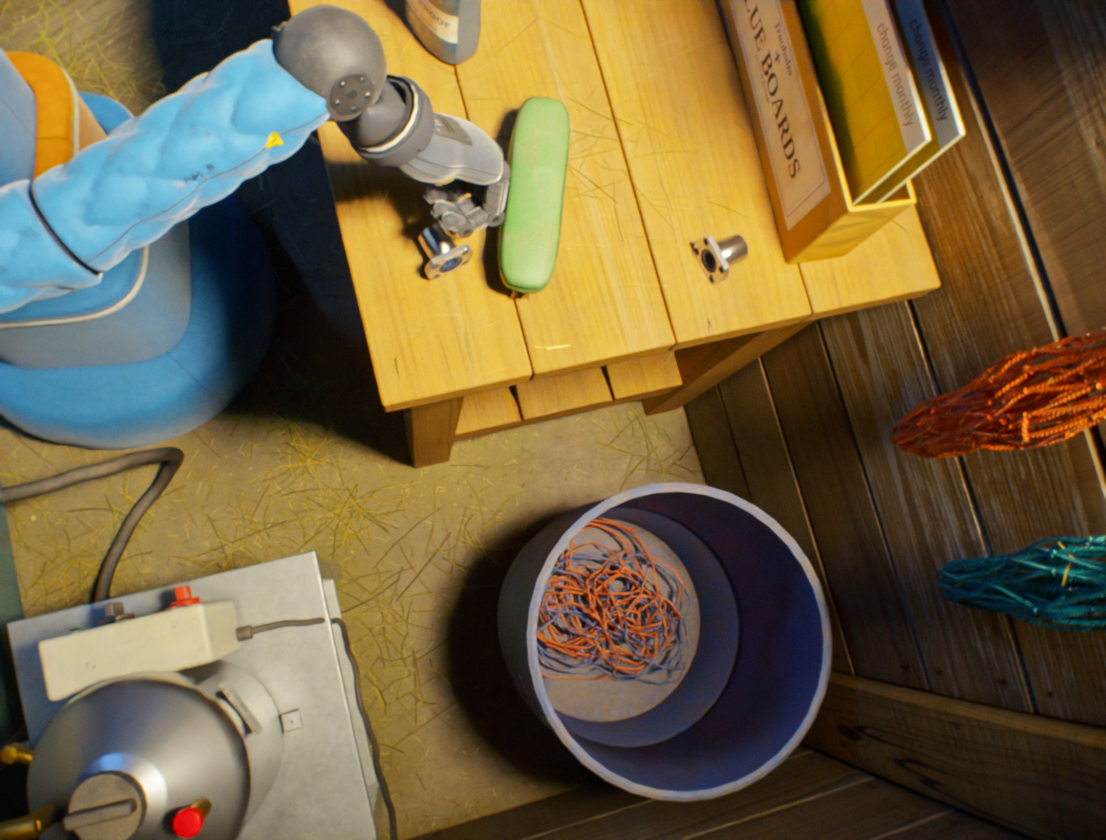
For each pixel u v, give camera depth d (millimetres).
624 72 872
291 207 1686
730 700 1375
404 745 1550
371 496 1614
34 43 1671
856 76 712
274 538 1578
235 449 1595
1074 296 721
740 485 1529
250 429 1605
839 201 746
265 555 1570
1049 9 668
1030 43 697
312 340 1648
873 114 699
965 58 785
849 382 1102
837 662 1319
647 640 1628
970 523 930
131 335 1297
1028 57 704
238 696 974
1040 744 858
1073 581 693
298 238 1678
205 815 826
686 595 1585
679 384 1462
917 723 1089
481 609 1607
